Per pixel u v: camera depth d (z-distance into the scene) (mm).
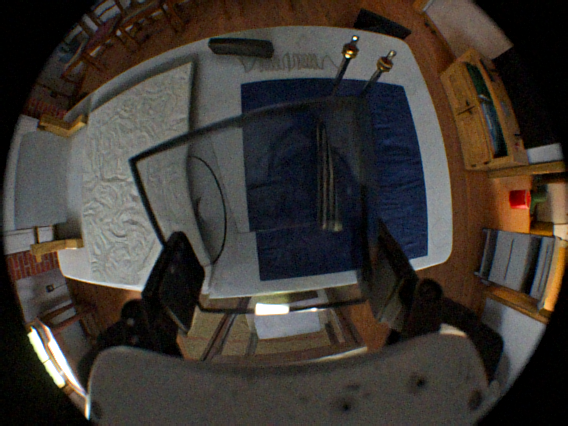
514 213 1213
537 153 515
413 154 459
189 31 1145
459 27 746
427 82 1170
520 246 714
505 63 422
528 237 637
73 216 462
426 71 1165
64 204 460
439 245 469
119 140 433
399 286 60
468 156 1107
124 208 440
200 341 1230
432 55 1156
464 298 1237
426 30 1139
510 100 564
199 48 446
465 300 1238
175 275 74
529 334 415
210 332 1227
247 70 451
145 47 1144
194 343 1229
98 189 438
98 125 430
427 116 456
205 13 1136
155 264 69
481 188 1203
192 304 84
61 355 499
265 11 1142
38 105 473
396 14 1134
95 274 447
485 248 1127
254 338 1016
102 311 1232
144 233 443
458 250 1220
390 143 458
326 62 450
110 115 429
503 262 876
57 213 461
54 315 752
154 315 58
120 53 1138
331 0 1134
